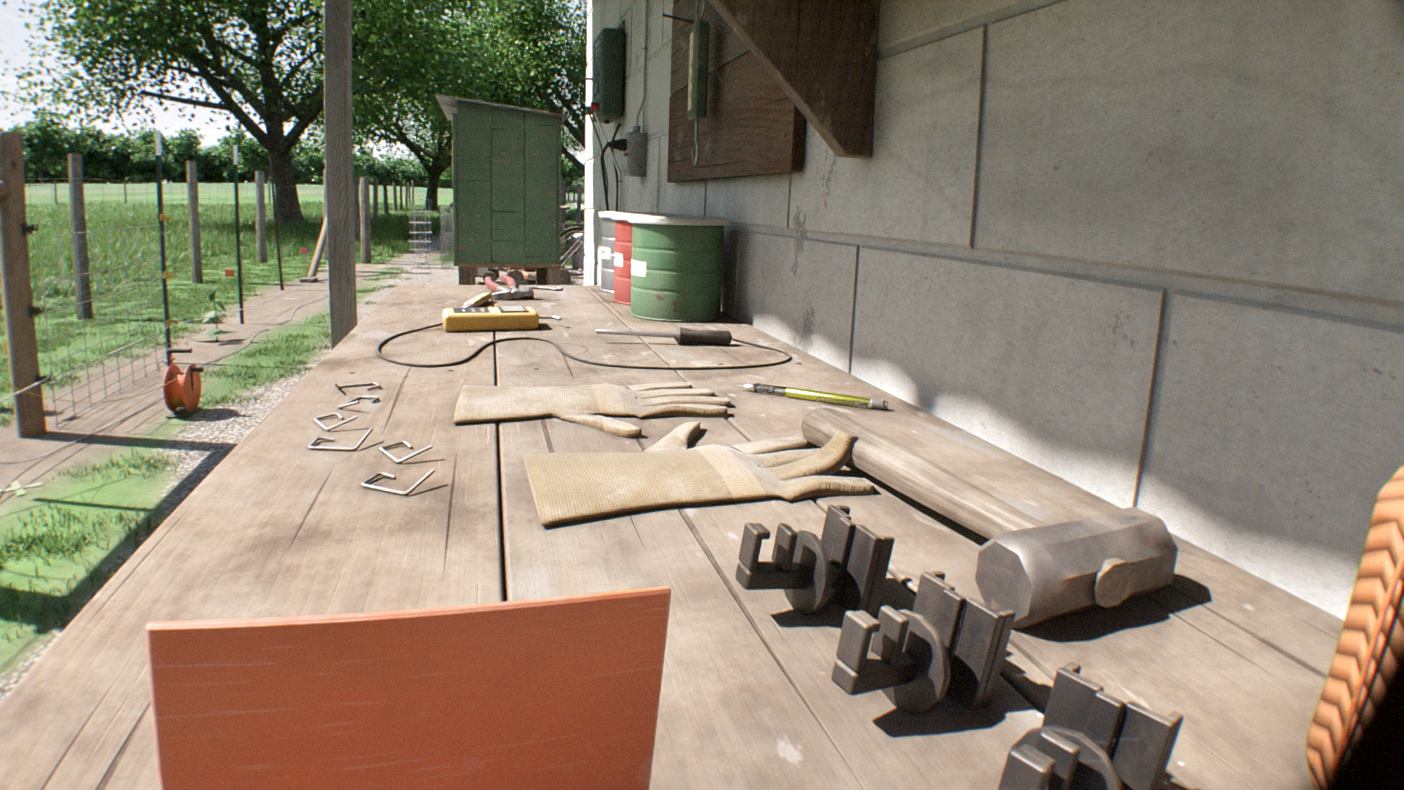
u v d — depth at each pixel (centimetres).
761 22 72.8
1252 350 36.7
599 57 219.2
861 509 45.1
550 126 329.1
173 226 1568.8
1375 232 29.7
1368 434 30.0
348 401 64.8
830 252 87.7
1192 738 23.6
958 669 26.7
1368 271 30.2
